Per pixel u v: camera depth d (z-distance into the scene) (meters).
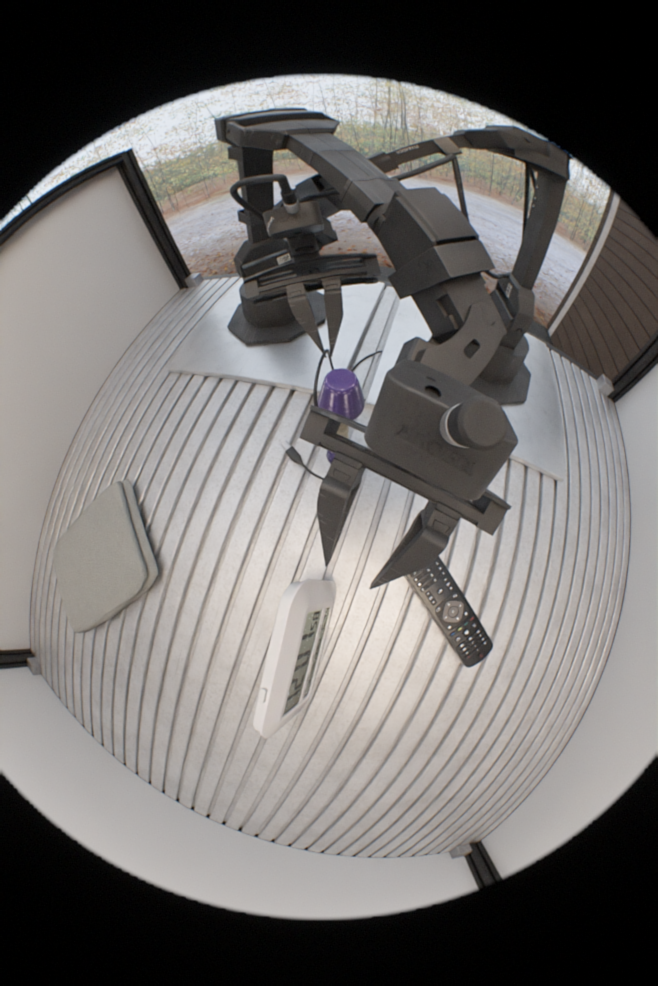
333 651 0.308
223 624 0.338
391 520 0.346
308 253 0.192
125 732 0.277
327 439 0.175
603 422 0.352
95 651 0.321
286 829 0.197
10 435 0.264
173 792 0.224
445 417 0.059
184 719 0.285
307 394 0.409
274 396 0.414
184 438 0.411
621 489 0.309
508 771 0.195
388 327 0.456
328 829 0.199
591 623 0.258
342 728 0.273
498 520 0.151
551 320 1.255
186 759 0.267
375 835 0.178
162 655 0.318
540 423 0.349
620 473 0.318
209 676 0.317
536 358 0.388
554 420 0.348
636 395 0.265
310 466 0.389
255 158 0.106
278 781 0.245
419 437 0.074
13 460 0.289
